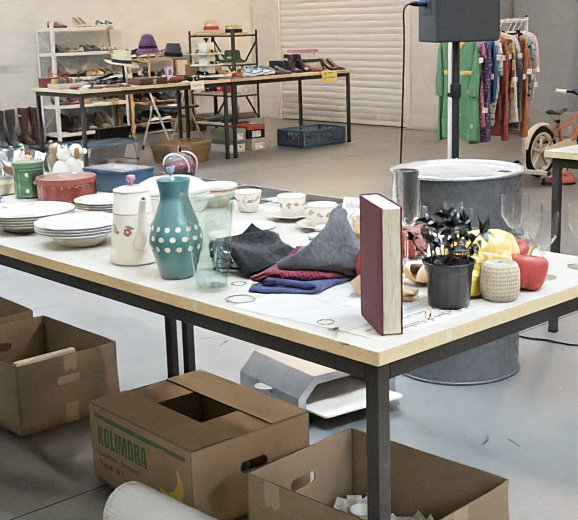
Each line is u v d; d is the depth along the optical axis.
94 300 4.980
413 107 11.944
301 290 2.076
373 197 1.865
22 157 3.951
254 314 1.957
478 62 7.153
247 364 3.628
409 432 3.297
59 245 2.620
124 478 2.885
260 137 10.510
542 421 3.354
